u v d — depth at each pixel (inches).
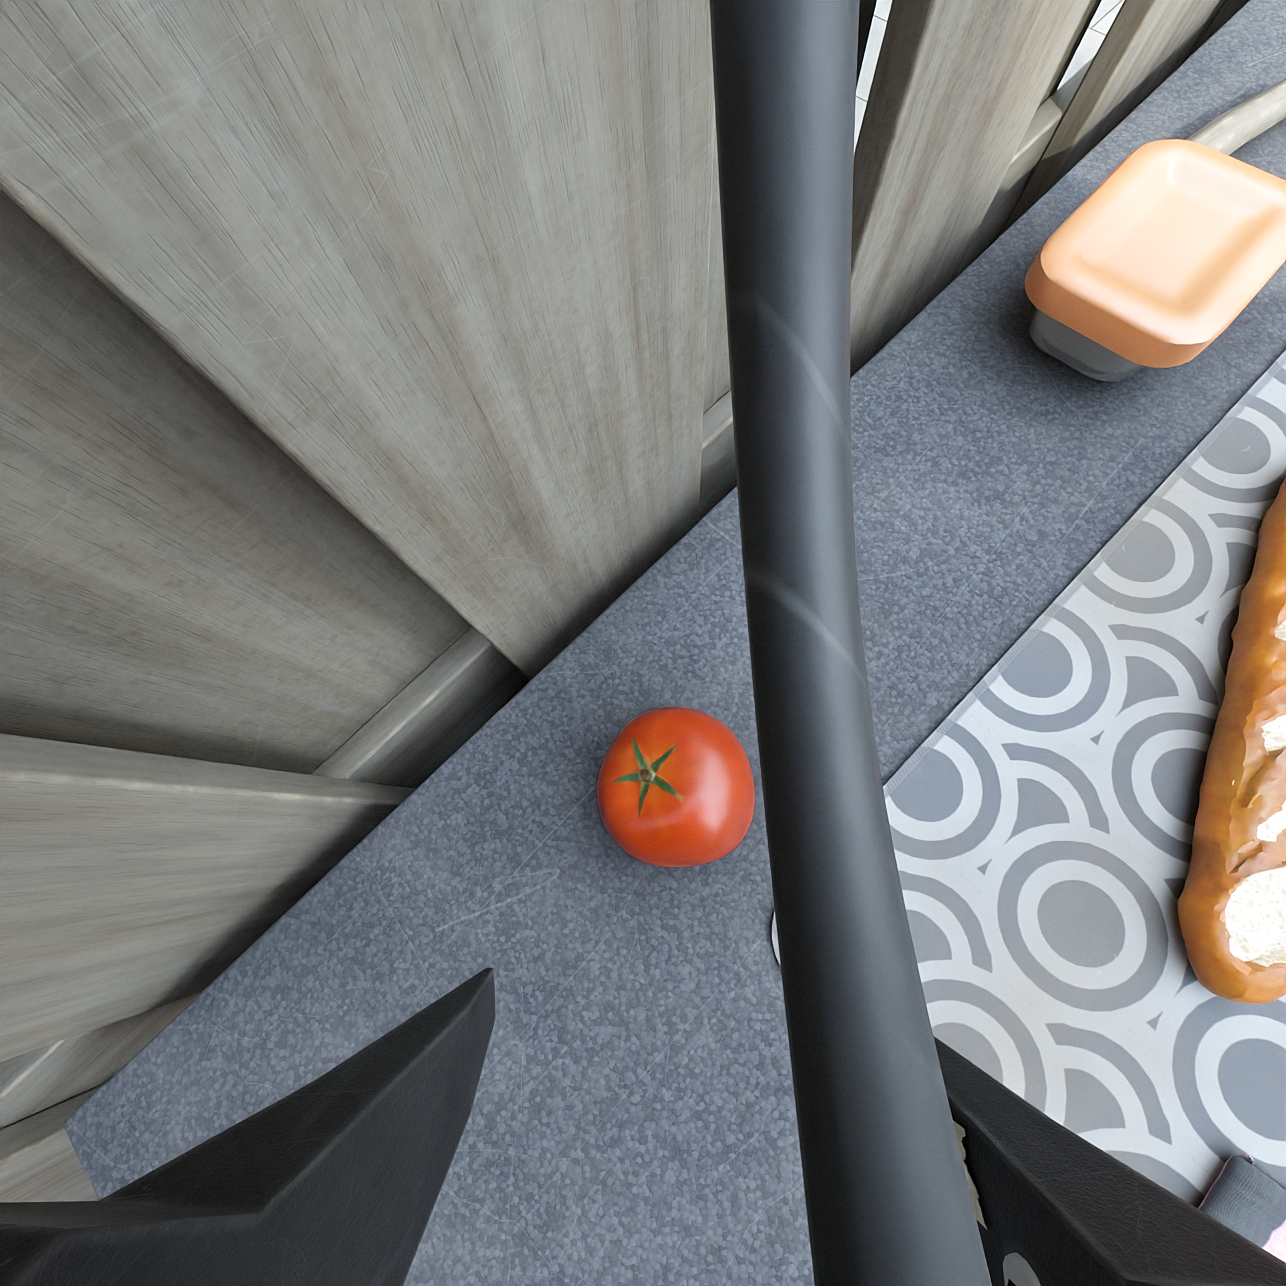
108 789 6.61
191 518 6.50
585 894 10.56
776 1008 9.76
